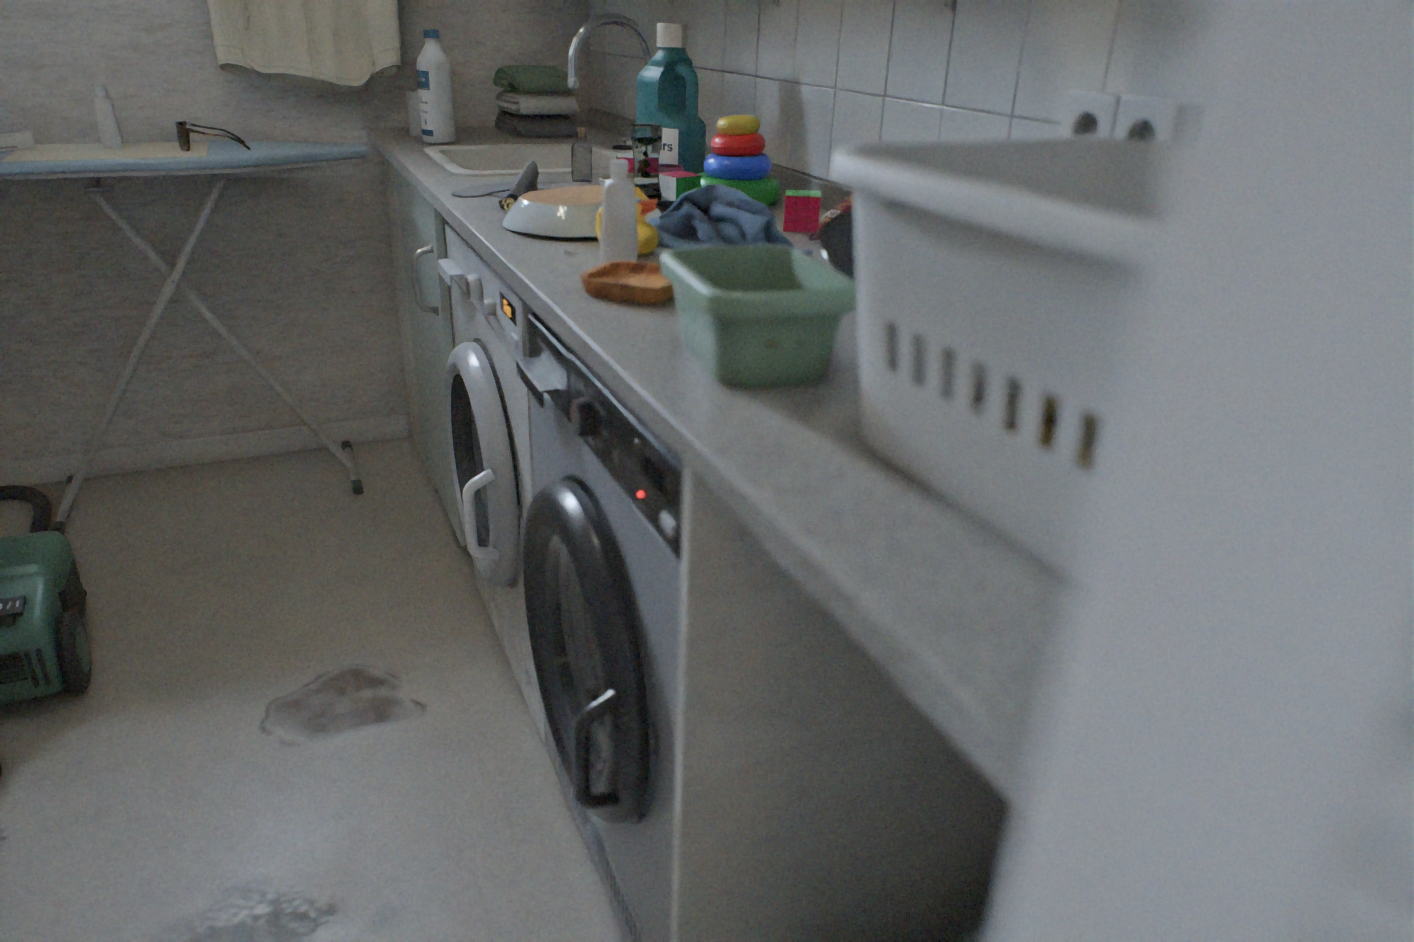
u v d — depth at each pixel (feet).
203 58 7.928
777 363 2.919
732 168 5.509
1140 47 3.546
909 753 3.701
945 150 2.570
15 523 8.053
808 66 5.638
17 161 6.810
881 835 3.841
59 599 6.110
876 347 2.418
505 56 8.818
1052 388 1.911
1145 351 0.612
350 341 9.301
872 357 2.447
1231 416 0.574
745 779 3.402
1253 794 0.614
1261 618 0.585
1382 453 0.511
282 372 9.171
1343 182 0.499
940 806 3.917
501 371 5.287
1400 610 0.519
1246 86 0.528
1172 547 0.625
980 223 1.975
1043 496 2.012
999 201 1.846
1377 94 0.478
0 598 5.811
